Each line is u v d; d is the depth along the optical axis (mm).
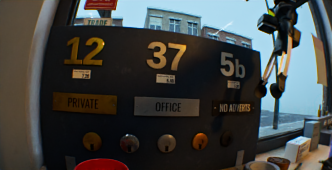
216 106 422
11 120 261
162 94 390
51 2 327
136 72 376
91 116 347
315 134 450
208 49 425
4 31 252
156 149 383
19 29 268
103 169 284
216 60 430
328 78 826
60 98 325
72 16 397
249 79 460
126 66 371
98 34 355
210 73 424
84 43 346
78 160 333
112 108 356
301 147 394
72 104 332
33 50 295
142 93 378
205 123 417
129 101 370
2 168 236
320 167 292
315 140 450
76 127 336
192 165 405
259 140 553
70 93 332
